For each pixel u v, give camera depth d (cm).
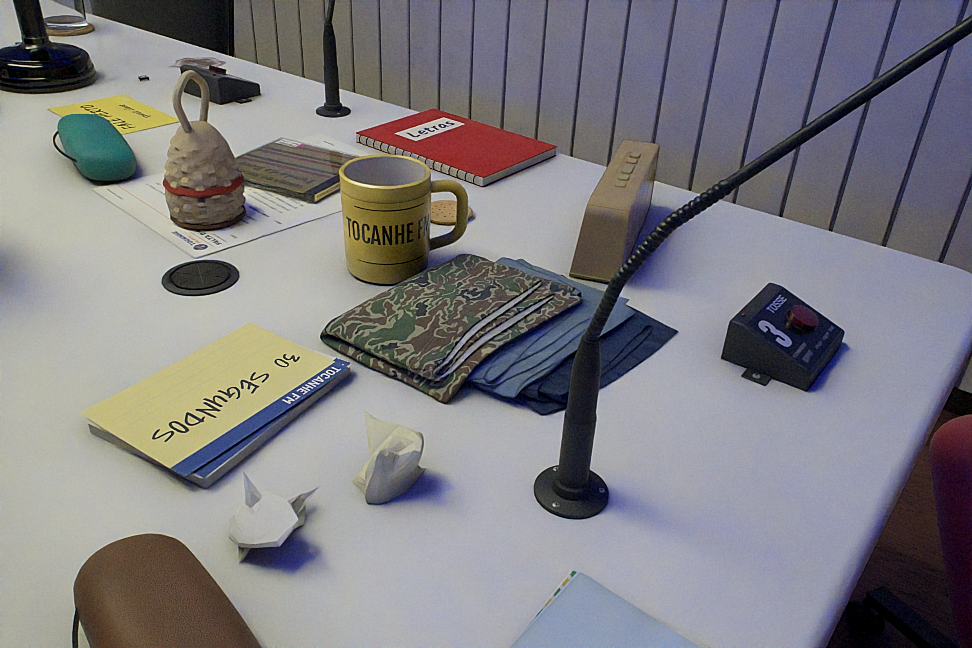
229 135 106.5
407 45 245.1
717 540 50.5
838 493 54.6
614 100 211.3
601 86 211.9
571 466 51.1
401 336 64.4
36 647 42.3
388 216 71.3
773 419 61.0
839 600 47.6
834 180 186.4
